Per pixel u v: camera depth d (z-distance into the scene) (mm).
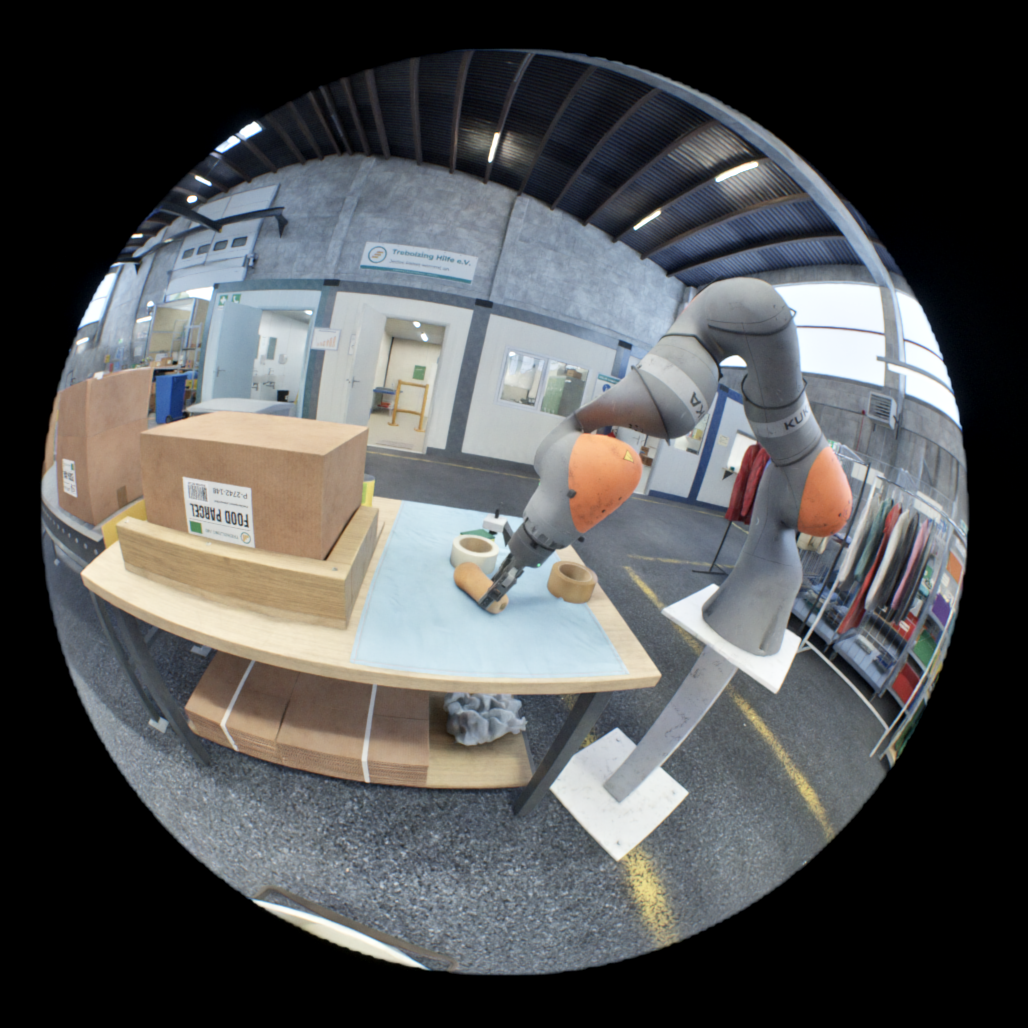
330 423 682
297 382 8530
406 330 7921
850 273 3658
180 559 405
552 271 9768
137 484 637
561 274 9843
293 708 722
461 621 596
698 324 461
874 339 3699
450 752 867
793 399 432
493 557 764
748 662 563
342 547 546
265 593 453
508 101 3730
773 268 6321
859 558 1589
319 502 466
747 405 516
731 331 409
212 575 426
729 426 6074
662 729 808
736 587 656
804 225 3704
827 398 5371
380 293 4349
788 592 569
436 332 7608
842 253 3433
